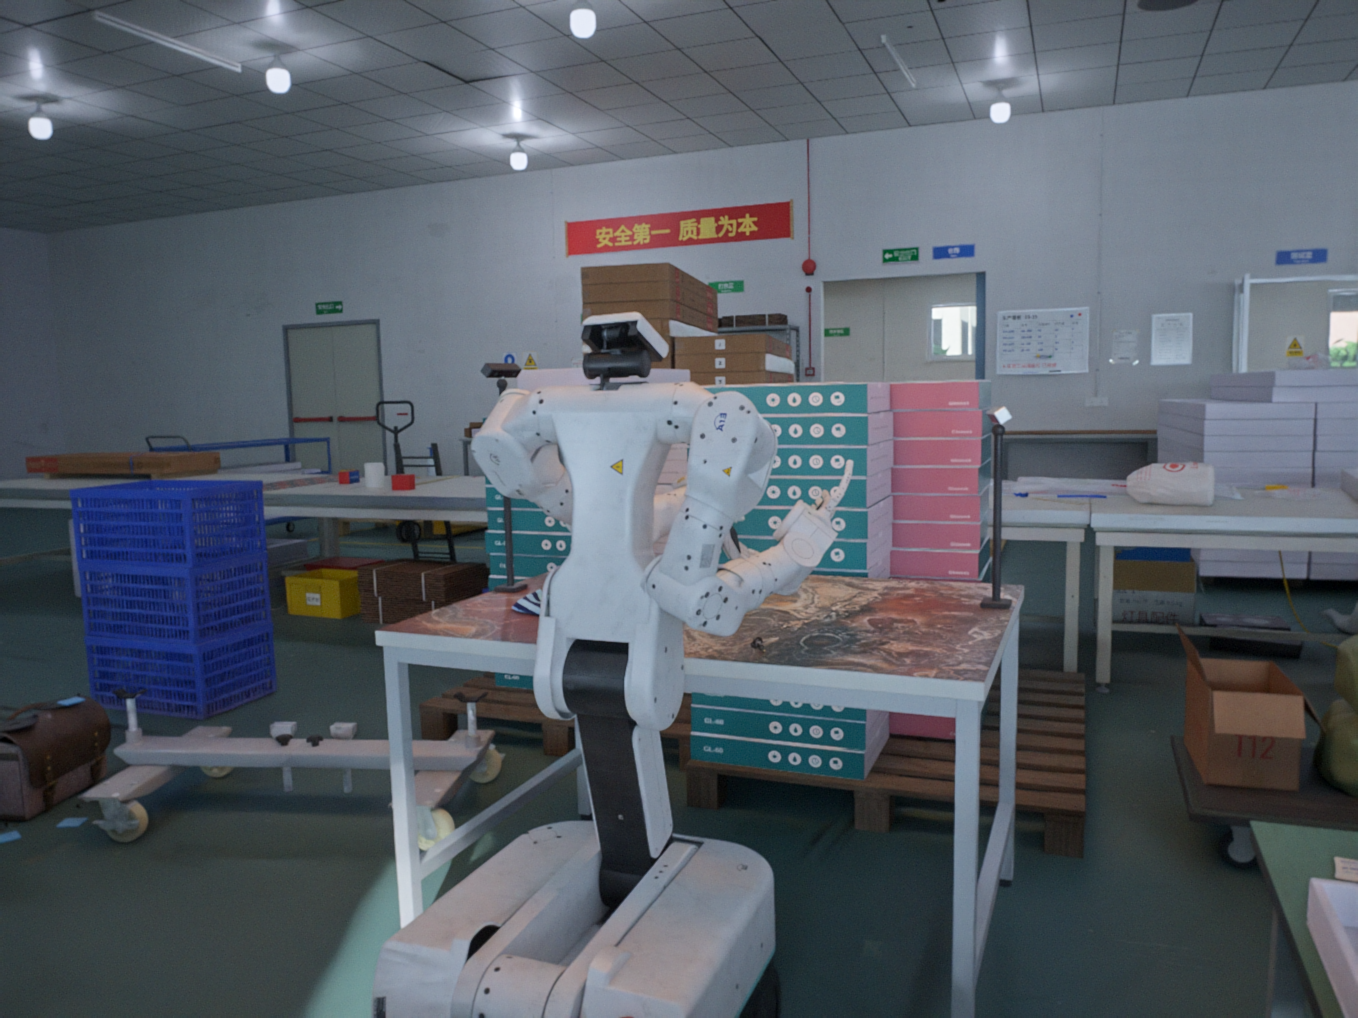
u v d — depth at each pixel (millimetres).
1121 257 9147
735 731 2968
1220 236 8831
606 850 1825
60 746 3071
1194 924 2263
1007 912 2345
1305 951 1080
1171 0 5484
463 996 1477
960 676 1664
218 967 2186
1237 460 5712
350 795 3146
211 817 2994
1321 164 8482
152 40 6661
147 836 2866
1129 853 2621
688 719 3407
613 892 1837
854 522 2753
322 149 9972
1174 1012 1944
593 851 1844
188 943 2287
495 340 11652
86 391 14208
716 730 2990
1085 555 7229
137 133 9133
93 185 11206
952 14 6743
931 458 3063
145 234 13456
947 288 14247
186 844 2810
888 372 14689
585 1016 1432
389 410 12312
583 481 1701
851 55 7556
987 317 9639
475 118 9028
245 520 4120
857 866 2598
